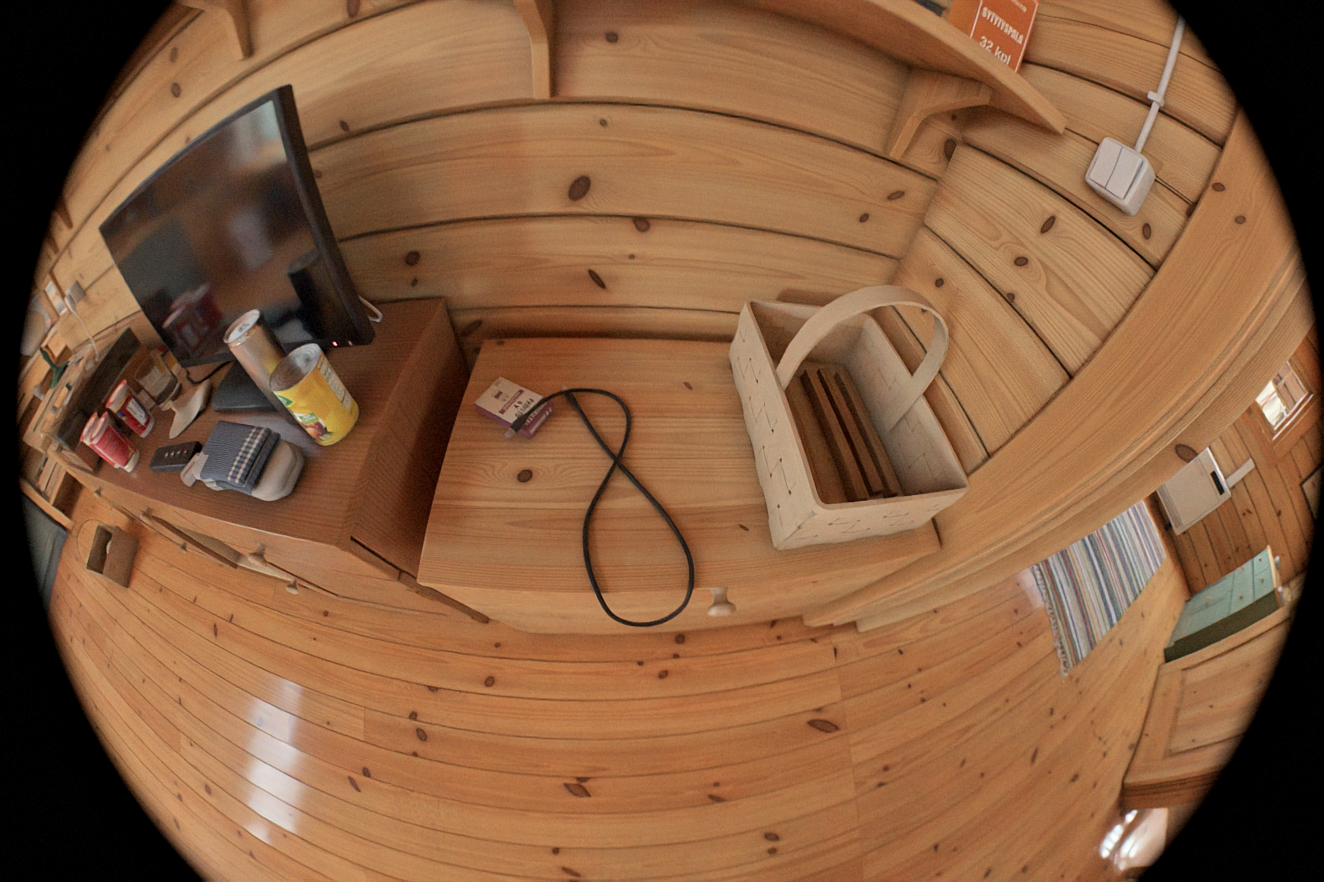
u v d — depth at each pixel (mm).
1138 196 123
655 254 530
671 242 515
